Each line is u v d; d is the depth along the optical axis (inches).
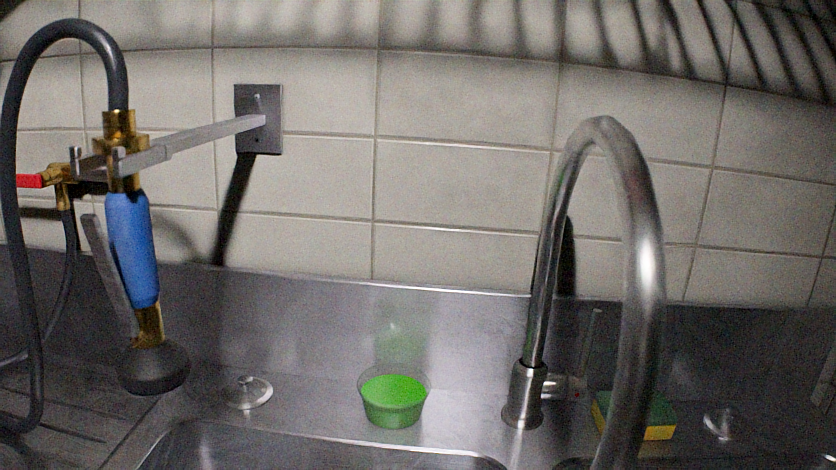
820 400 25.59
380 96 21.68
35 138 23.13
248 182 23.28
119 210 12.39
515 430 22.86
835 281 23.10
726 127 21.06
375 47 20.99
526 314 23.95
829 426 22.31
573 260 23.60
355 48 21.05
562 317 23.90
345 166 22.78
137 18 20.92
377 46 20.98
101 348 26.02
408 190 22.98
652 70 20.54
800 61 19.75
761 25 19.42
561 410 24.42
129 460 18.47
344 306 24.38
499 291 23.91
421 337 24.68
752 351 24.00
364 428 22.41
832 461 20.02
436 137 22.13
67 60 21.68
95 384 23.24
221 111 22.24
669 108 21.01
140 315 13.57
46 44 11.46
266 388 24.15
